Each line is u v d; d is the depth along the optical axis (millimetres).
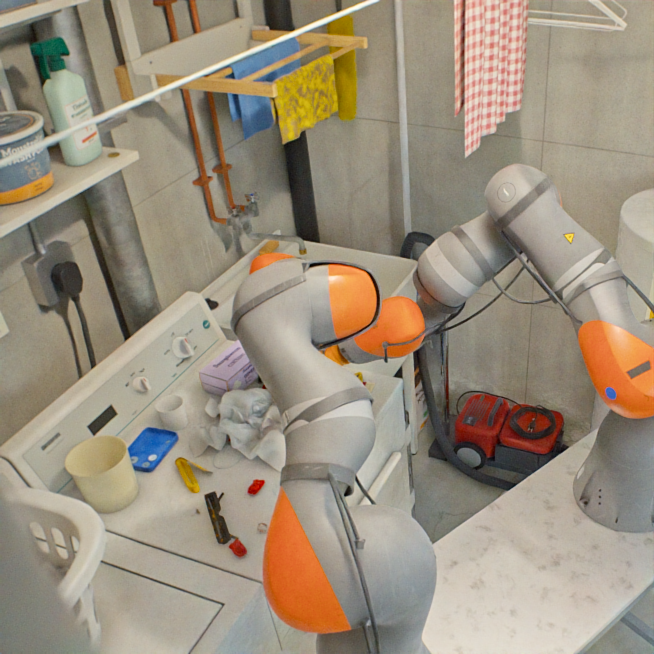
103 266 1879
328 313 1106
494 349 2905
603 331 1356
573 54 2116
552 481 1687
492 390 3042
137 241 1830
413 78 2321
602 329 1358
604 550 1535
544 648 1357
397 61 2229
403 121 2349
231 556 1442
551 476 1699
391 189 2606
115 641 1289
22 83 1515
